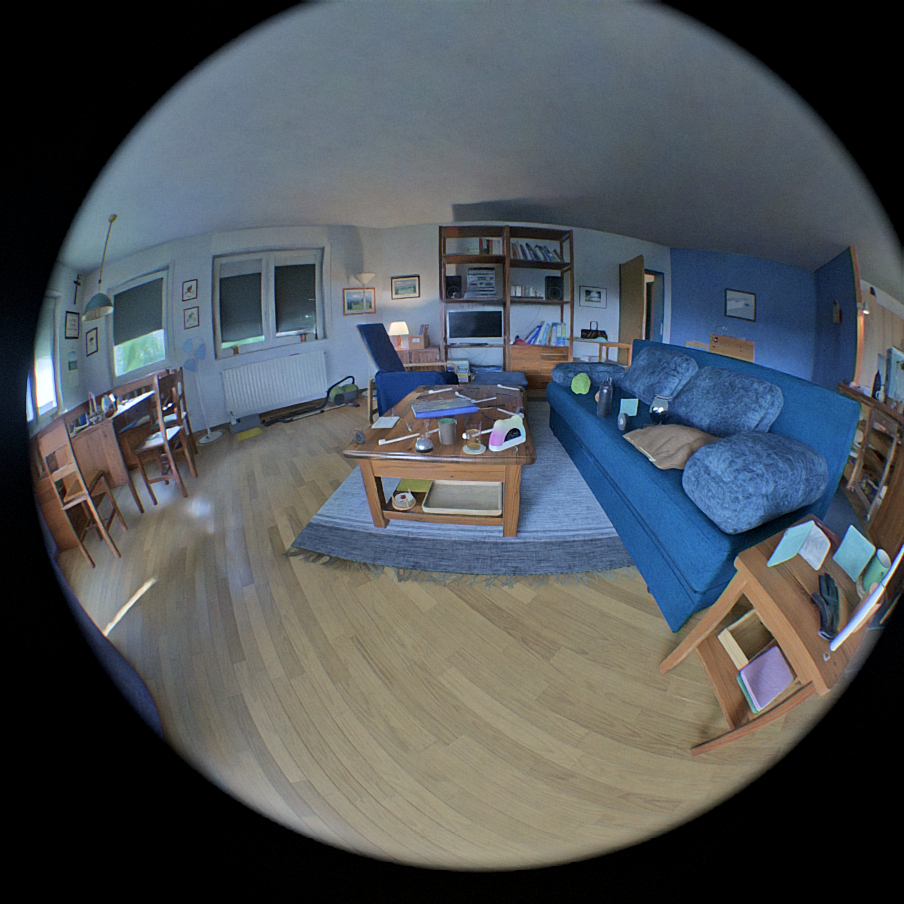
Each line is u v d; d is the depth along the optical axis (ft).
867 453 2.024
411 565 3.453
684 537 2.075
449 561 3.558
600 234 11.756
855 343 3.074
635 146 4.161
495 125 4.254
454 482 4.727
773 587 0.862
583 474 5.379
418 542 3.904
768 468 1.539
